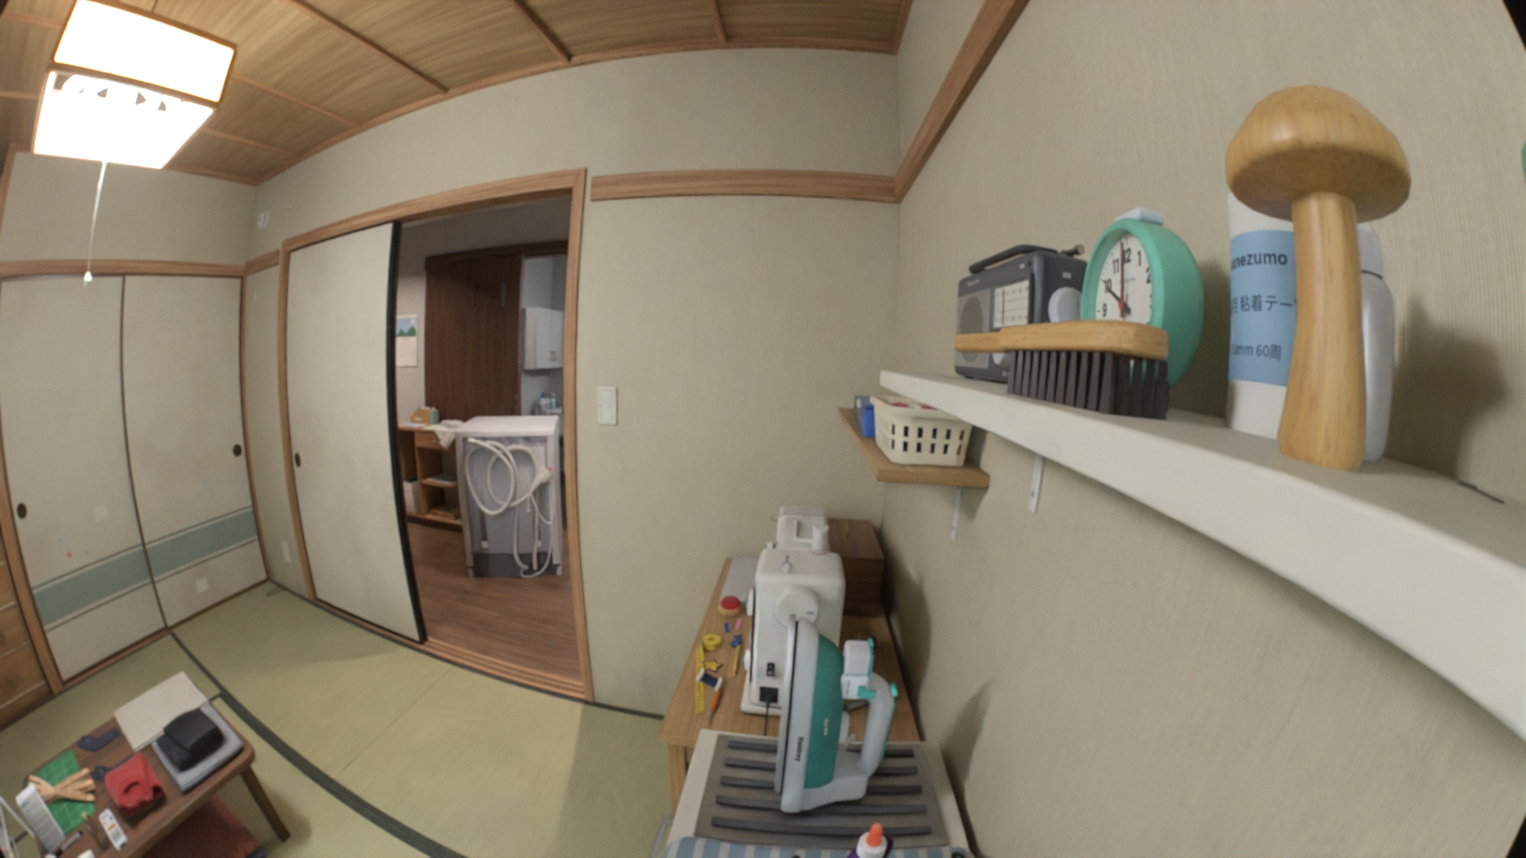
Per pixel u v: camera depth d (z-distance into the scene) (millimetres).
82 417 649
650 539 1598
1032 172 490
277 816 654
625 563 1622
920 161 1017
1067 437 144
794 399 1483
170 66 259
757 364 1479
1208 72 175
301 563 1871
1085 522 387
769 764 609
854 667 513
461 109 1442
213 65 368
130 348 934
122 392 903
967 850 422
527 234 3196
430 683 1614
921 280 1103
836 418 1478
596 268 1485
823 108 1338
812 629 525
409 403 3507
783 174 1366
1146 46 232
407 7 865
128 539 927
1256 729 140
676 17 1187
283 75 896
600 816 1184
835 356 1451
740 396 1498
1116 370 163
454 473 3460
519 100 1420
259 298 1684
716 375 1496
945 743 668
